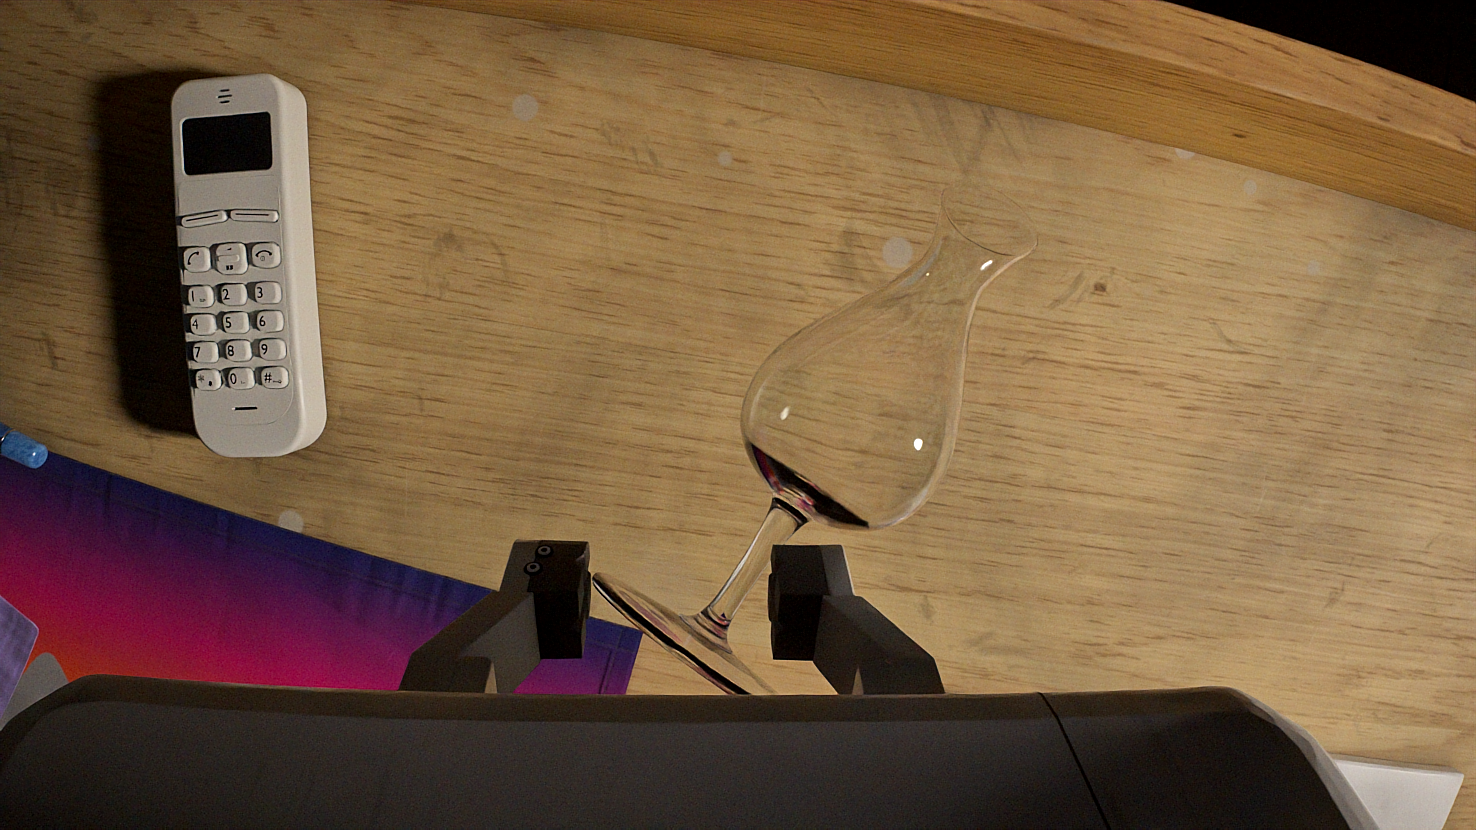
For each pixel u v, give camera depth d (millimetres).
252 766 102
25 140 315
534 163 327
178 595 346
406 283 332
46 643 347
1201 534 361
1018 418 349
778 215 333
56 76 312
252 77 294
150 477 340
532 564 154
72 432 335
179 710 108
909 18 252
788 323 340
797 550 164
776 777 109
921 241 337
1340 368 351
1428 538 366
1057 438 351
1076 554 360
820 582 156
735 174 330
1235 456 356
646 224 332
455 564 350
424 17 316
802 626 157
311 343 321
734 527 352
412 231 329
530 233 331
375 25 316
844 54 298
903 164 332
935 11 242
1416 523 364
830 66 315
